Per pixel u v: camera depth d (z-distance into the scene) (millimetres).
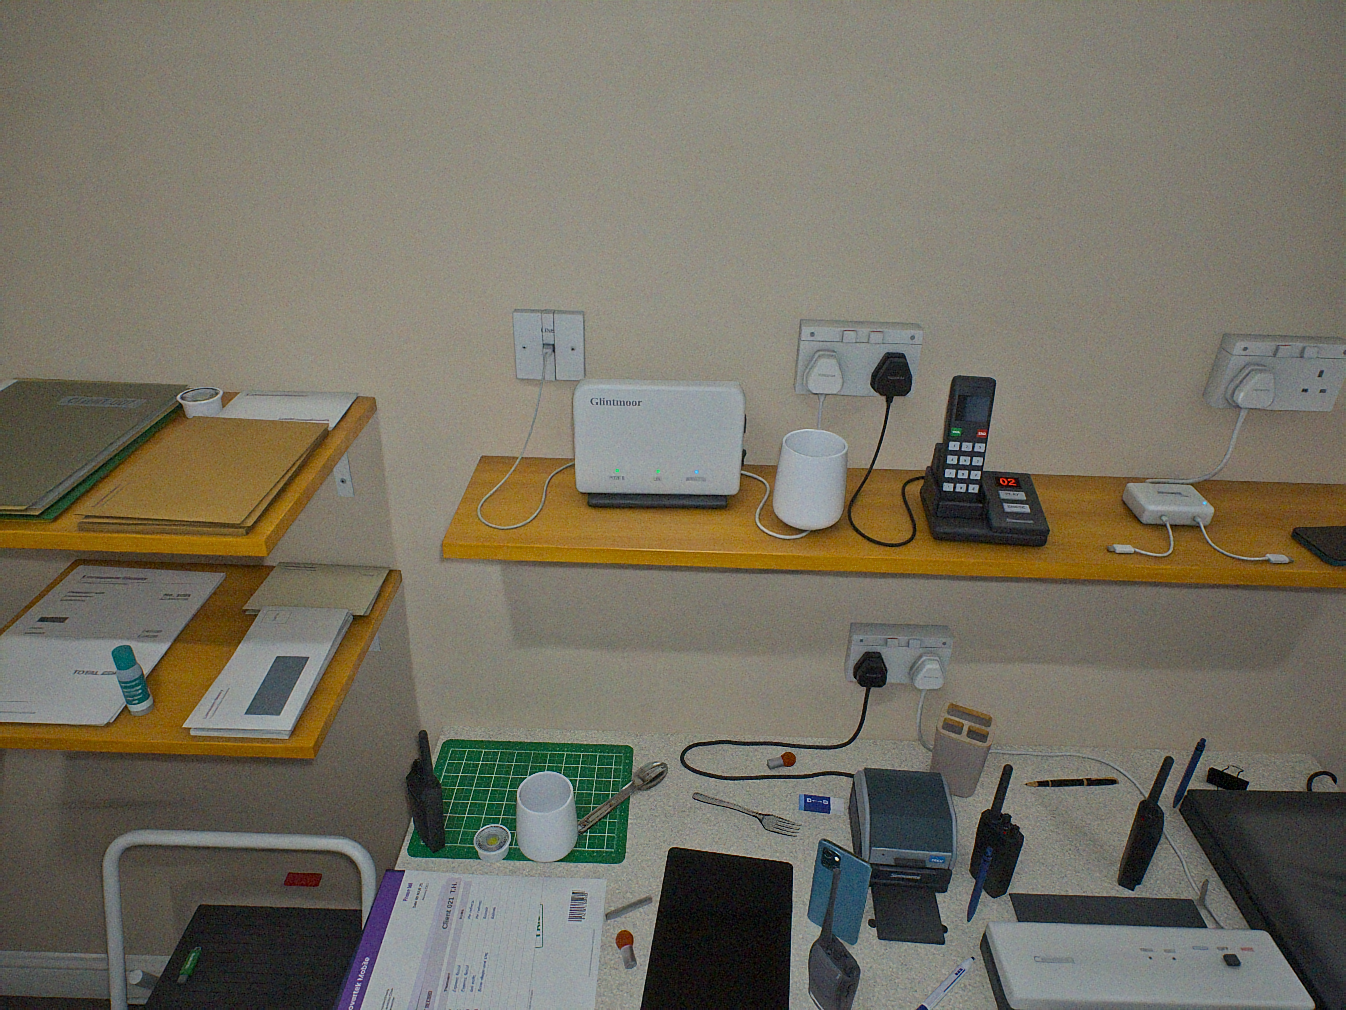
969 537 1035
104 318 1117
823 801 1317
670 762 1390
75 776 1520
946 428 1039
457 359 1137
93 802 1551
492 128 1000
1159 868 1246
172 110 996
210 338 1128
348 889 1656
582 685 1402
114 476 959
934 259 1064
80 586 1229
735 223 1047
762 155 1010
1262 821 1261
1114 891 1212
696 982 1074
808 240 1056
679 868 1212
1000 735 1440
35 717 1013
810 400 1157
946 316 1099
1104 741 1443
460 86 980
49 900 1685
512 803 1308
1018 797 1349
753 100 982
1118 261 1062
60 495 900
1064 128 991
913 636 1304
